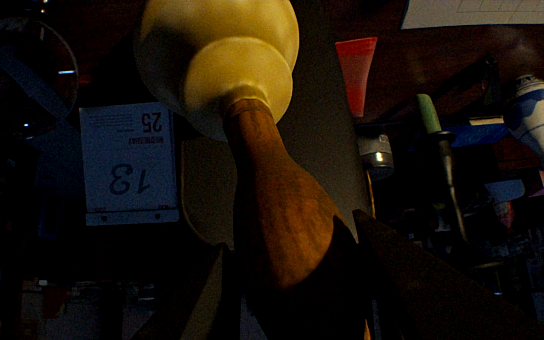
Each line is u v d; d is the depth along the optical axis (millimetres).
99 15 303
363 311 57
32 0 259
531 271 2855
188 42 126
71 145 2128
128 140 389
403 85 458
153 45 146
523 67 427
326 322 54
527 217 2627
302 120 241
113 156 389
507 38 372
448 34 366
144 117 384
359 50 379
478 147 1010
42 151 2157
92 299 4116
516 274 3188
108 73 379
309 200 71
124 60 366
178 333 51
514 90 441
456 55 402
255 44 119
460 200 2129
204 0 135
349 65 401
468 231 3490
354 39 369
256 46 119
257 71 120
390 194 2616
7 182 1927
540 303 2668
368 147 608
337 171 232
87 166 387
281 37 150
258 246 66
